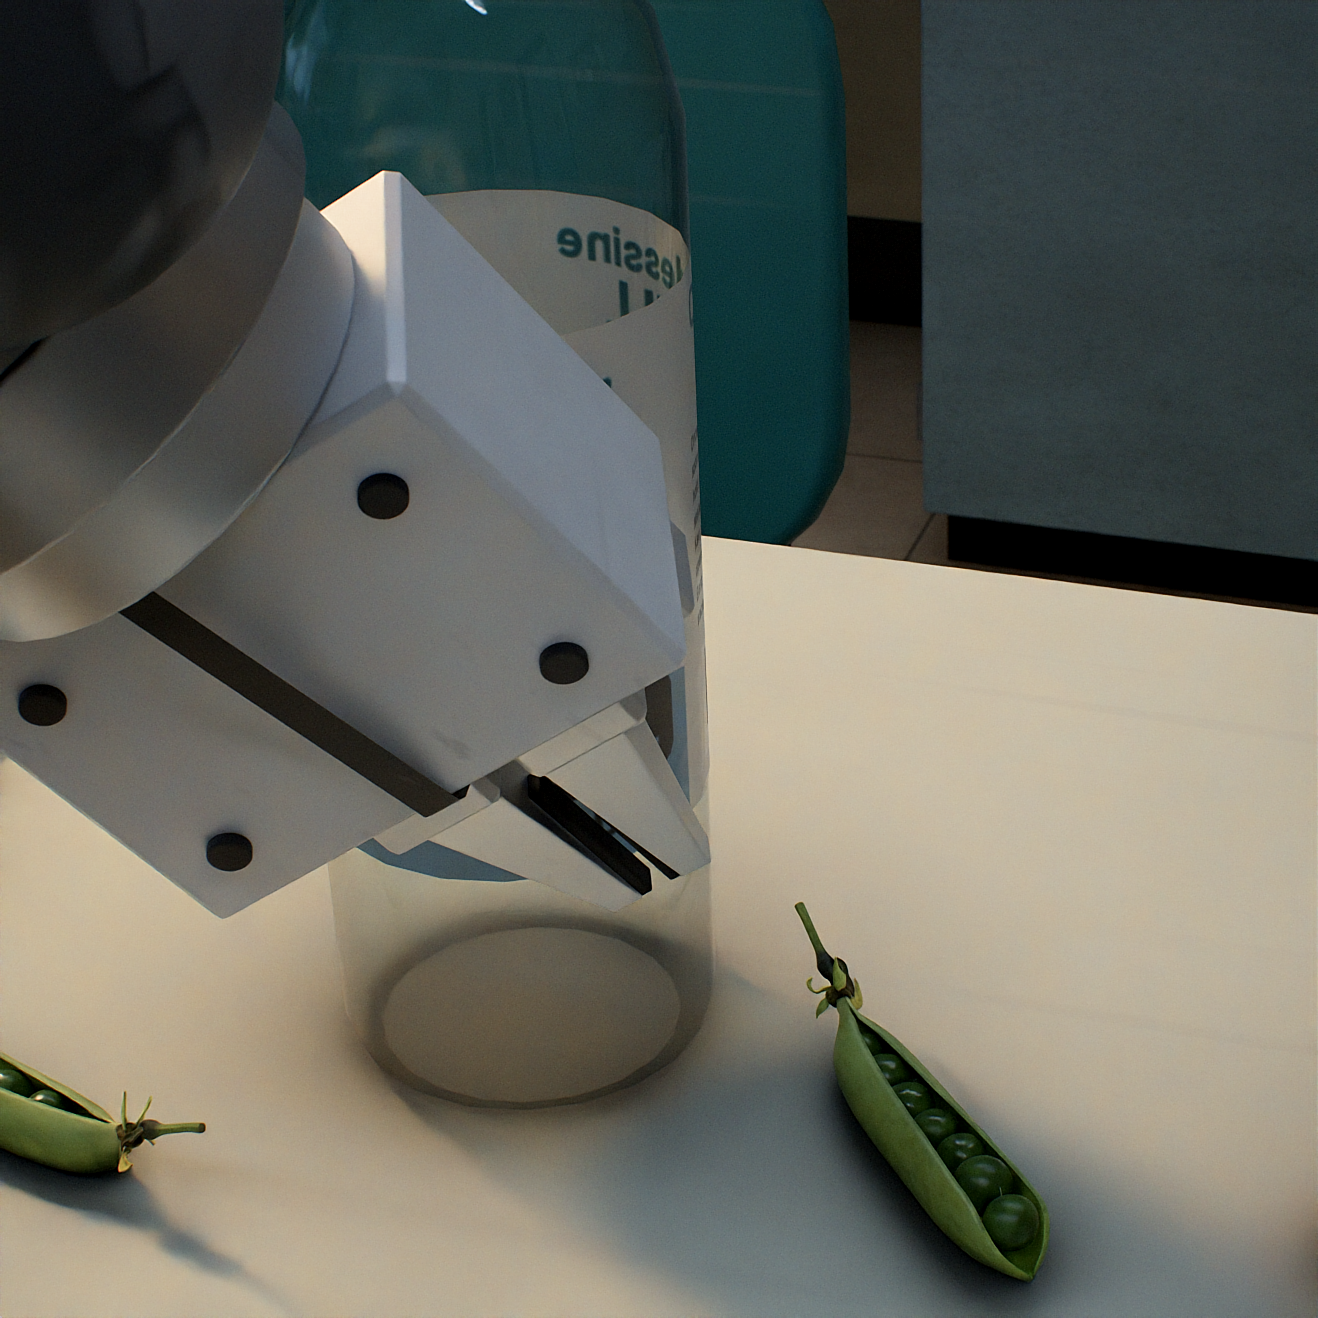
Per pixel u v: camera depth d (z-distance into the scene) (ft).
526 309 1.252
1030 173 6.693
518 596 1.182
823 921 1.757
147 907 1.794
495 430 1.159
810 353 2.693
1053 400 6.950
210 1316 1.470
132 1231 1.529
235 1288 1.488
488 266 1.238
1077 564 7.322
